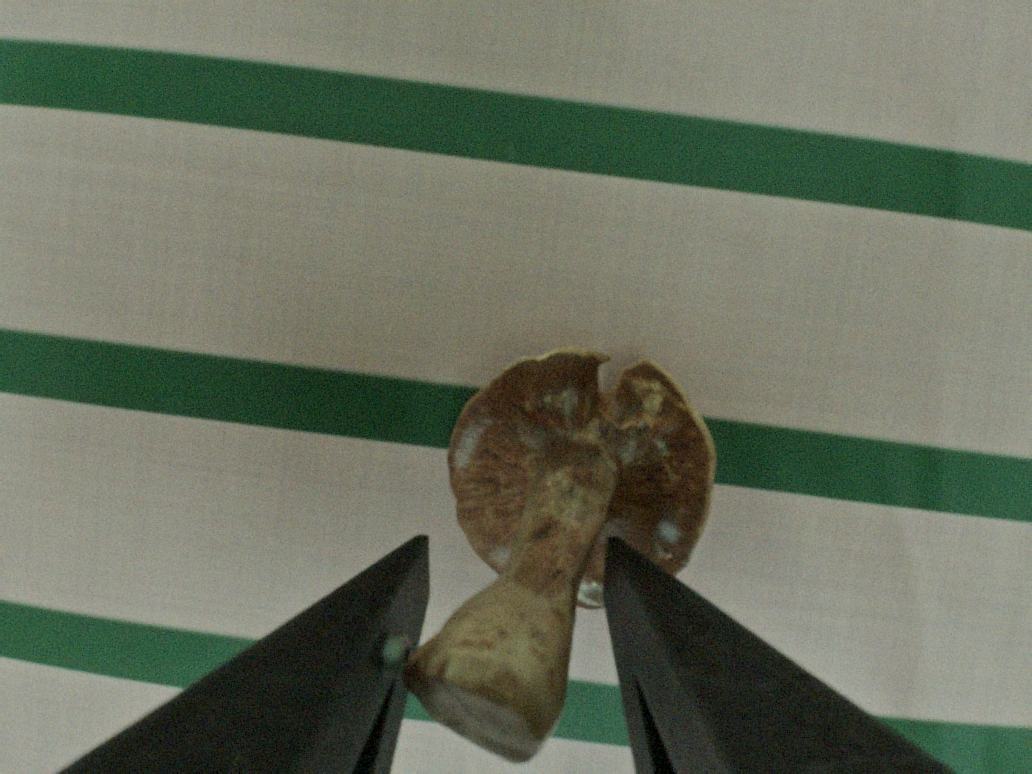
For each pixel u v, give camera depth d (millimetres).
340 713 79
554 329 137
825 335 137
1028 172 133
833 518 140
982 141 133
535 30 132
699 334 137
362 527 141
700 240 135
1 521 142
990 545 140
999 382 137
